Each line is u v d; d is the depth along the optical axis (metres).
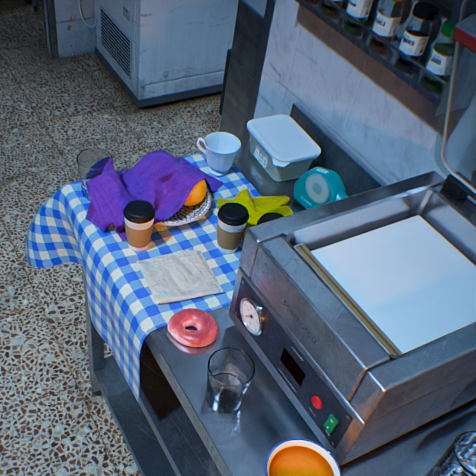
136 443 1.801
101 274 1.303
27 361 2.157
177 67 3.142
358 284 1.017
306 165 1.498
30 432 1.977
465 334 0.893
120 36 3.133
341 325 0.888
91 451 1.948
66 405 2.052
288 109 1.653
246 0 1.939
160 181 1.382
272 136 1.505
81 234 1.364
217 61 3.228
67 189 1.431
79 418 2.023
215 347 1.160
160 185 1.383
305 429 1.057
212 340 1.154
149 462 1.765
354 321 0.895
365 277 1.029
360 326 0.889
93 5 3.444
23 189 2.771
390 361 0.852
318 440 1.045
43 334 2.240
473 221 1.067
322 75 1.487
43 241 1.568
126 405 1.884
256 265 1.021
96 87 3.388
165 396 1.516
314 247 1.084
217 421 1.055
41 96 3.289
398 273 1.041
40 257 1.606
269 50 1.650
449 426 1.082
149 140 3.092
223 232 1.275
